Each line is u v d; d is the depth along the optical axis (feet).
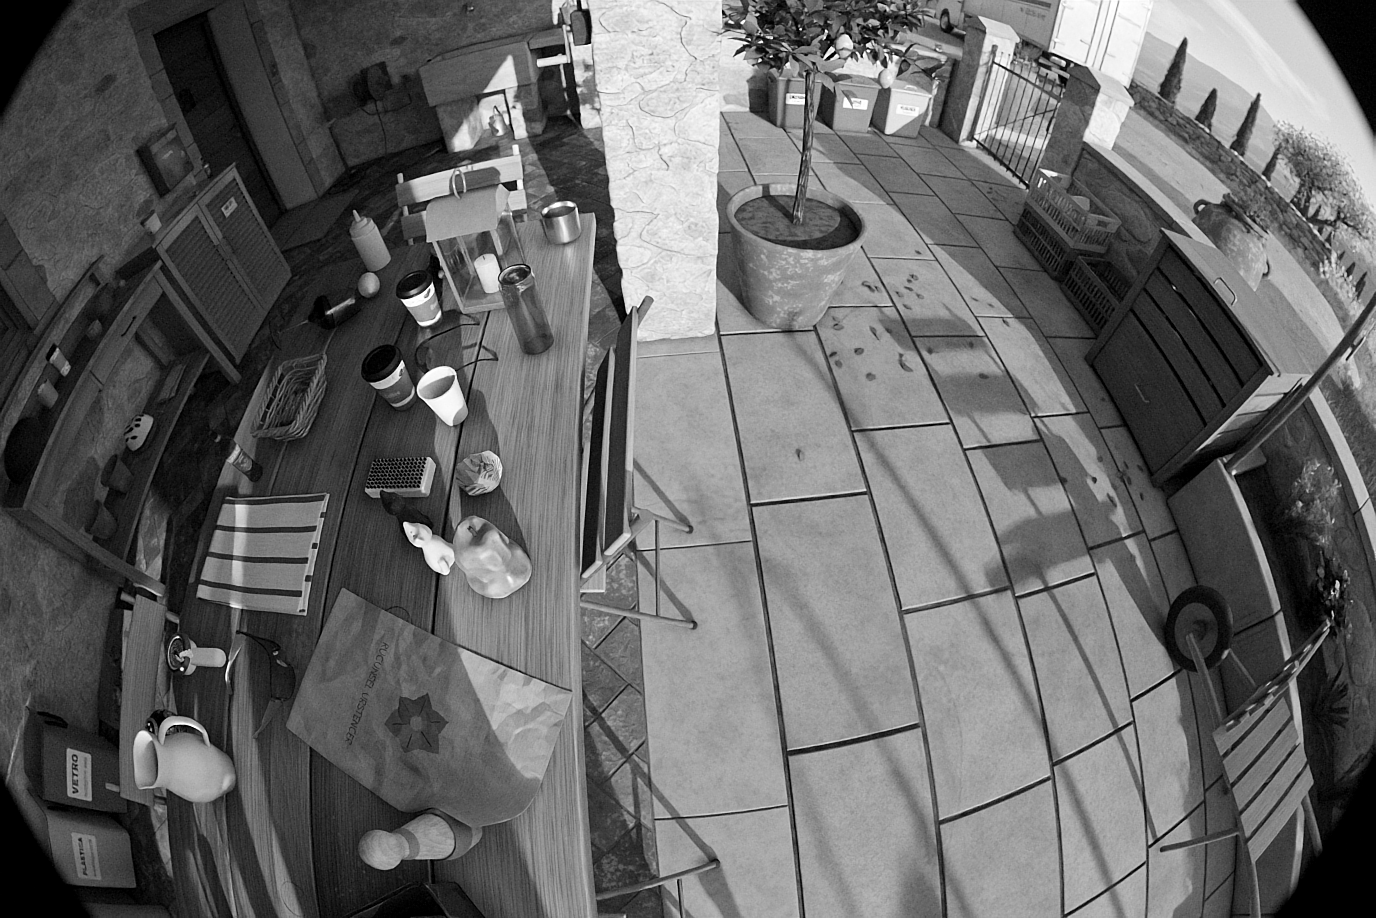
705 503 5.109
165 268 4.624
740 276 6.215
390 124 10.936
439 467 2.489
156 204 4.843
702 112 3.903
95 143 2.750
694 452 5.455
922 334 6.458
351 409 2.747
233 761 1.482
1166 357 4.553
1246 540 3.196
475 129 11.098
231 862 1.128
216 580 2.040
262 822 1.329
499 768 1.662
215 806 1.298
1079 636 3.984
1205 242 4.617
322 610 2.028
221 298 6.120
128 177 3.880
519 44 8.672
